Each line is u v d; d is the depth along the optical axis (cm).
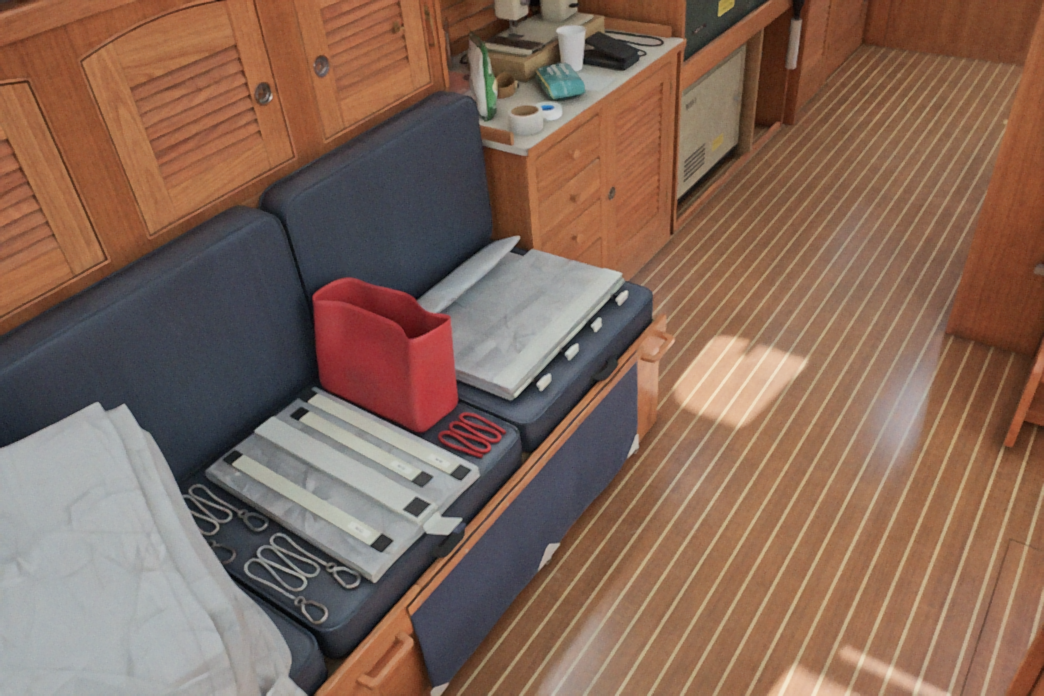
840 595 193.6
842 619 188.8
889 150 361.2
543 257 222.0
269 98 172.8
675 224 318.5
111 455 117.2
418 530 155.7
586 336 201.0
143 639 104.0
